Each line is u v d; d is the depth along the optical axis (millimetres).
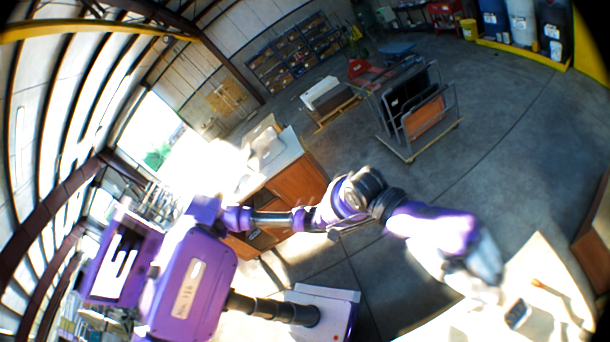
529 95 1093
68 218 6302
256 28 5992
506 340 248
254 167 1710
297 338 1363
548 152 787
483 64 1841
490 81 1635
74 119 3198
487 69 1747
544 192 744
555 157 708
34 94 1126
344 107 3539
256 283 2249
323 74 5650
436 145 1829
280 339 1589
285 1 5452
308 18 5492
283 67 6795
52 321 5844
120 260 419
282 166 1568
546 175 764
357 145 2668
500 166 1186
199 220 752
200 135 7544
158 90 6483
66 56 1479
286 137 1842
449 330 425
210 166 6877
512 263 384
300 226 825
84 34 1542
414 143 1838
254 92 7145
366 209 402
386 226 363
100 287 336
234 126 8282
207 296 678
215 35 5801
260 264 2415
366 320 1299
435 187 1597
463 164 1495
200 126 7885
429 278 1198
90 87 3048
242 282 2397
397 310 1204
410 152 1764
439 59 2620
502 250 884
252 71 6443
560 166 644
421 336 477
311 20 6008
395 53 2872
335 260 1843
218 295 720
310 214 827
